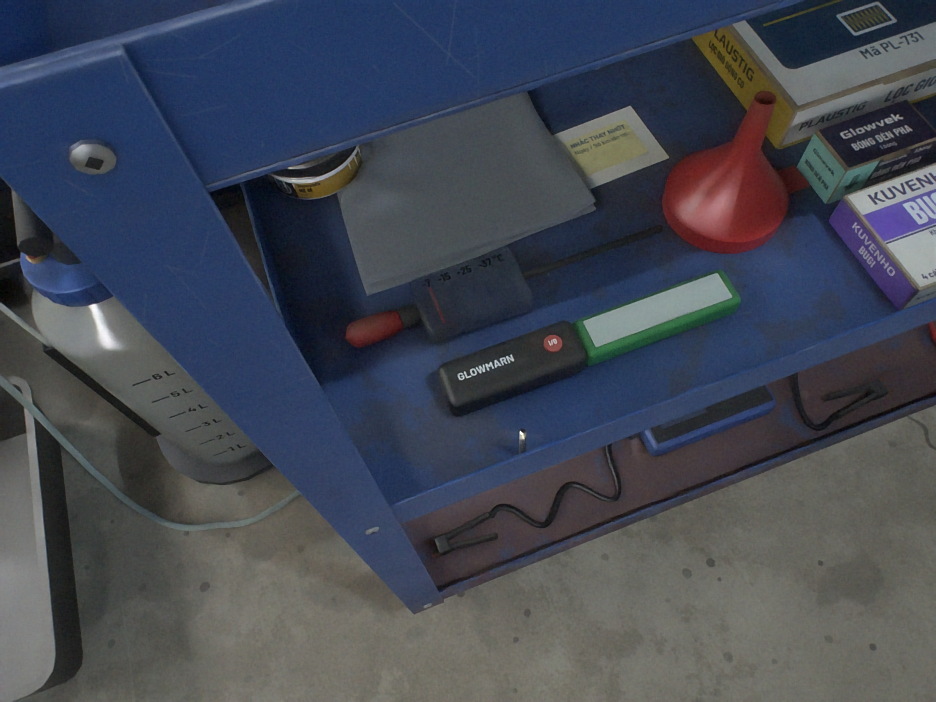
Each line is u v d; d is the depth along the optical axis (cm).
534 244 61.6
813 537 94.6
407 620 92.8
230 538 98.9
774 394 93.1
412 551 58.3
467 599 93.5
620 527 85.8
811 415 91.5
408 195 63.7
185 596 95.8
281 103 17.4
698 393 50.5
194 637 93.4
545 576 94.3
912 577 91.8
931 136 58.7
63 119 15.5
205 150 17.8
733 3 20.0
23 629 94.7
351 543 50.1
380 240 62.1
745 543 94.7
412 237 62.0
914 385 92.6
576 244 61.3
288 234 63.6
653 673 88.4
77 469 104.8
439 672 89.8
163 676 91.5
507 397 54.3
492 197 63.5
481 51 18.3
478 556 85.9
